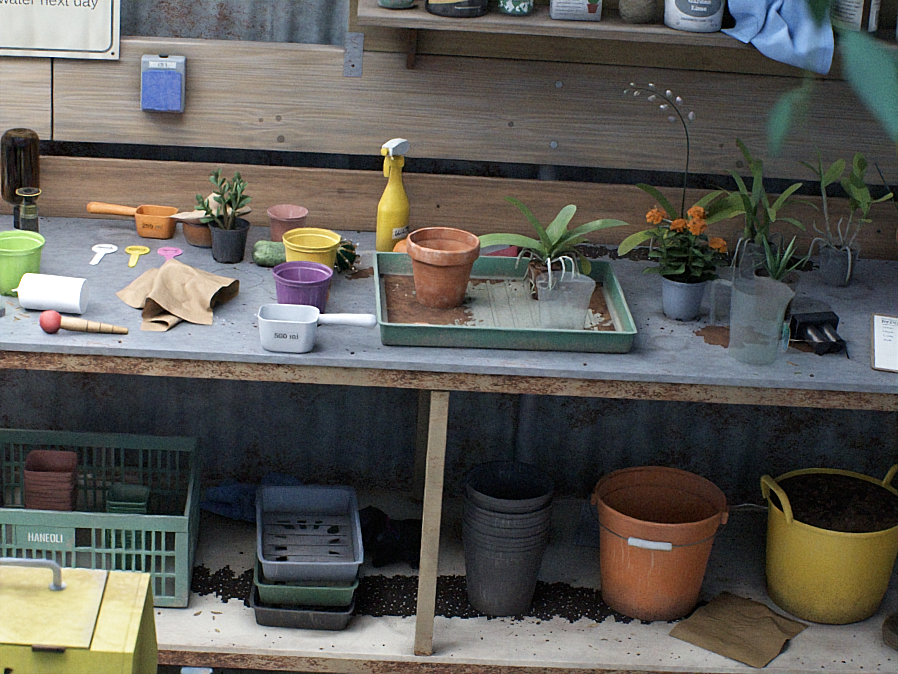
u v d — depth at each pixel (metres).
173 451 4.977
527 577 4.365
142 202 4.592
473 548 4.341
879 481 4.563
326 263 4.236
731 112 4.566
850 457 5.030
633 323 4.080
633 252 4.610
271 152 4.695
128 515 4.246
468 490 4.322
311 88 4.526
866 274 4.584
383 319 4.140
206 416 4.943
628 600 4.407
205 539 4.634
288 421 4.967
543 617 4.403
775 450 5.006
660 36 4.286
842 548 4.338
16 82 4.505
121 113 4.539
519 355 4.023
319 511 4.553
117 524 4.251
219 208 4.352
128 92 4.520
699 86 4.541
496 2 4.443
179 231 4.561
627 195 4.608
